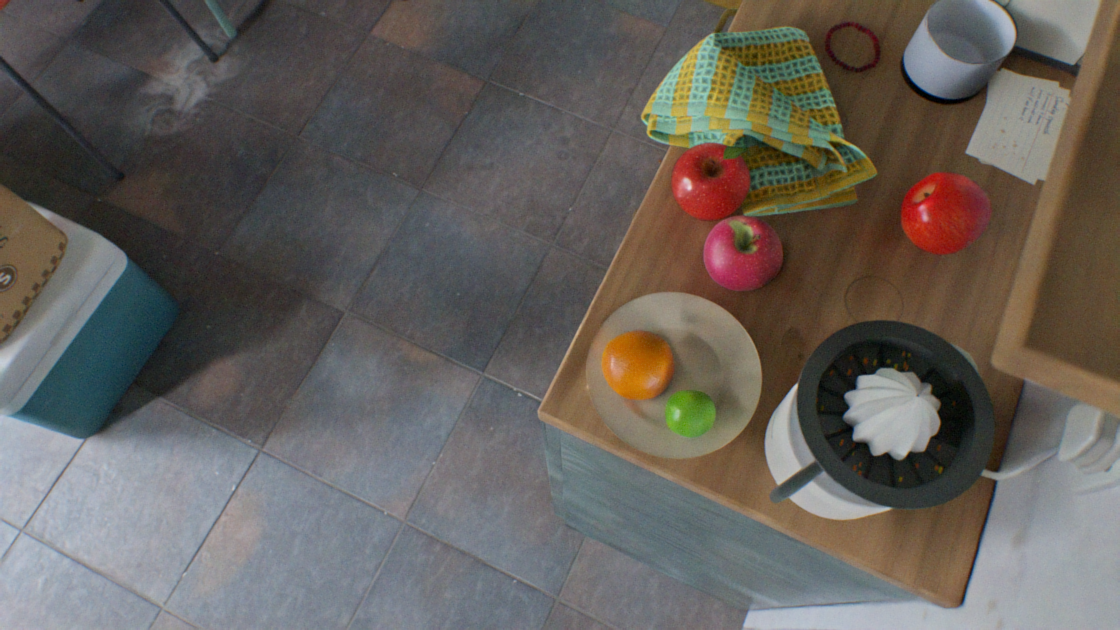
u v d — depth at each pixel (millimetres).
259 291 1790
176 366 1729
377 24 2055
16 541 1602
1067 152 327
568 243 1823
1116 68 334
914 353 624
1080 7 809
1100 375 287
